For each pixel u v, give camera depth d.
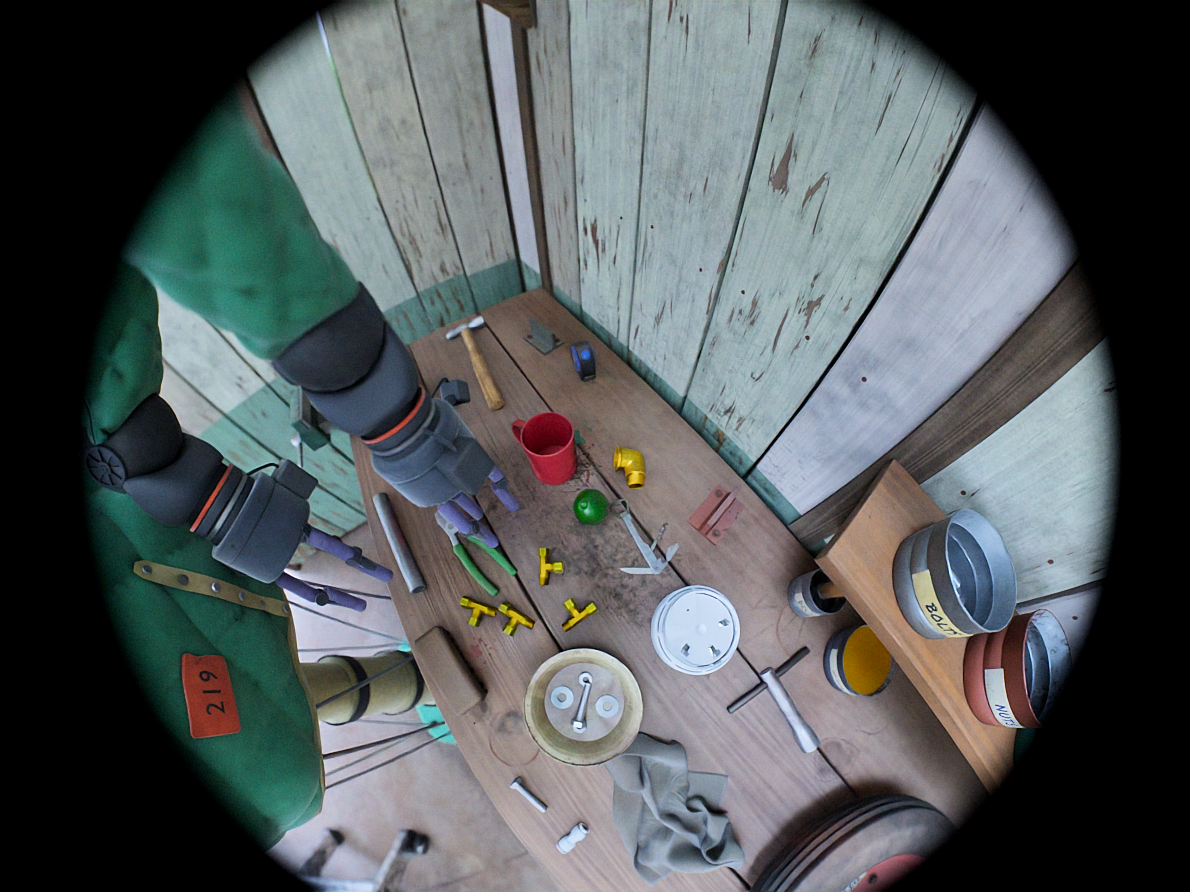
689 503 0.510
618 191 0.426
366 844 0.602
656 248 0.438
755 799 0.275
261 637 0.190
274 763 0.125
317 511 1.074
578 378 0.656
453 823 0.717
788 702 0.327
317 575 1.199
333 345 0.143
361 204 0.534
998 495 0.183
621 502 0.524
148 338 0.088
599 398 0.627
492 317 0.779
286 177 0.074
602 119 0.352
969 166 0.102
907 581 0.189
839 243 0.228
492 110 0.544
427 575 0.445
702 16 0.161
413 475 0.217
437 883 0.560
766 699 0.349
